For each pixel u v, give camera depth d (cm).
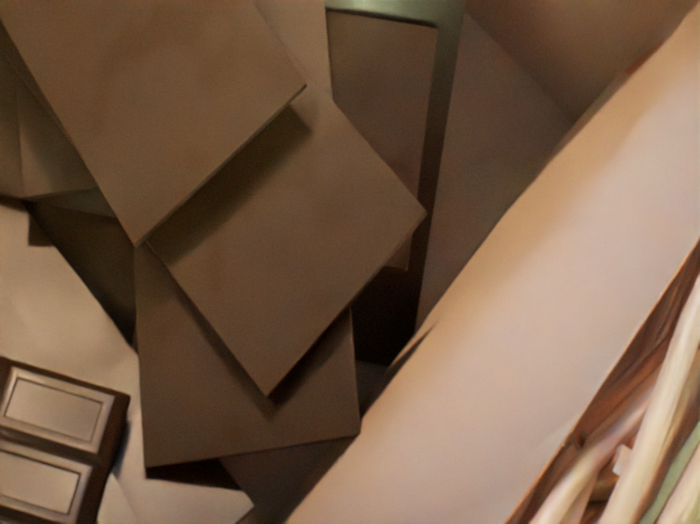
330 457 62.9
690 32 56.1
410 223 61.4
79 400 61.7
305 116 63.5
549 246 51.1
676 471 71.8
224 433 61.2
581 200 51.7
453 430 45.4
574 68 70.8
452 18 68.1
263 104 62.4
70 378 62.4
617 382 40.3
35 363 63.2
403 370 61.7
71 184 65.9
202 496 61.2
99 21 64.7
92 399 61.7
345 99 66.6
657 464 36.7
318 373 61.1
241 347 61.3
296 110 63.6
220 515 60.8
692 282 40.0
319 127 63.2
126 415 62.8
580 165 57.2
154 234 63.3
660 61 57.9
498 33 74.1
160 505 61.0
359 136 62.8
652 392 37.5
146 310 63.1
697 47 52.2
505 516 36.1
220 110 62.7
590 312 42.1
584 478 36.6
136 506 60.9
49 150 66.4
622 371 41.3
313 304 61.3
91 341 64.5
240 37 63.3
